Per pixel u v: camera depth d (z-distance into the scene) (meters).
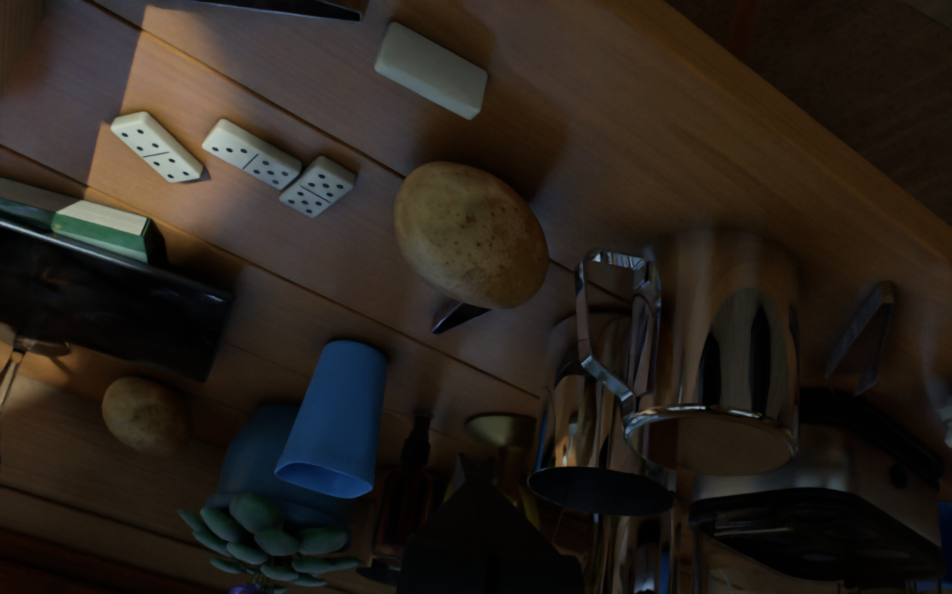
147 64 0.417
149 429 0.762
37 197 0.532
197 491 0.924
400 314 0.597
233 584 0.915
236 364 0.730
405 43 0.362
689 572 1.010
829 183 0.405
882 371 0.547
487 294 0.424
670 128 0.392
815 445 0.567
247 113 0.436
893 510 0.580
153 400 0.764
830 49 1.294
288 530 0.771
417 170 0.421
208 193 0.507
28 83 0.447
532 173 0.437
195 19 0.385
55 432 0.863
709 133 0.390
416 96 0.403
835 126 1.427
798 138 0.391
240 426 0.872
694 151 0.402
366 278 0.561
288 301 0.610
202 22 0.386
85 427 0.880
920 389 0.558
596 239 0.477
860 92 1.355
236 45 0.395
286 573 0.726
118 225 0.536
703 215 0.442
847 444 0.567
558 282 0.523
